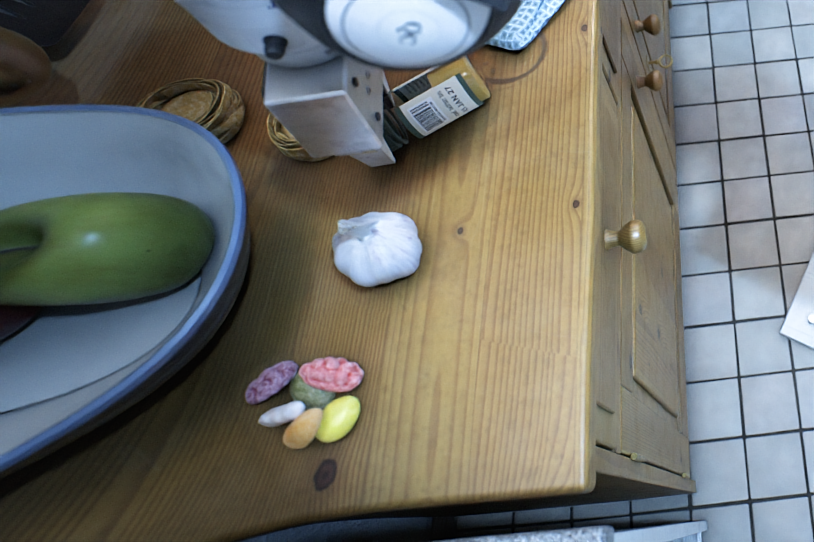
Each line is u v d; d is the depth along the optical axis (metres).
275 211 0.500
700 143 1.515
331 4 0.247
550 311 0.458
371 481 0.407
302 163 0.521
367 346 0.449
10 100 0.490
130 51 0.580
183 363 0.398
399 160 0.520
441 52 0.283
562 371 0.438
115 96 0.556
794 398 1.238
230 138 0.529
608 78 0.736
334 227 0.493
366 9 0.250
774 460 1.187
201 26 0.594
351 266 0.436
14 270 0.400
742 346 1.287
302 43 0.360
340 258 0.438
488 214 0.496
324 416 0.411
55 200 0.416
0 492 0.421
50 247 0.401
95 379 0.436
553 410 0.426
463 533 1.137
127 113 0.453
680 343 1.154
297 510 0.400
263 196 0.507
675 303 1.165
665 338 0.989
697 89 1.588
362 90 0.416
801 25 1.679
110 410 0.371
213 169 0.459
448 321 0.456
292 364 0.431
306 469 0.411
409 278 0.472
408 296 0.466
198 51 0.580
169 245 0.427
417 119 0.499
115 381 0.426
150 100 0.522
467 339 0.450
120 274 0.414
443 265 0.477
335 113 0.396
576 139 0.526
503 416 0.425
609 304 0.606
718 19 1.693
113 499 0.413
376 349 0.447
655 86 0.943
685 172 1.477
